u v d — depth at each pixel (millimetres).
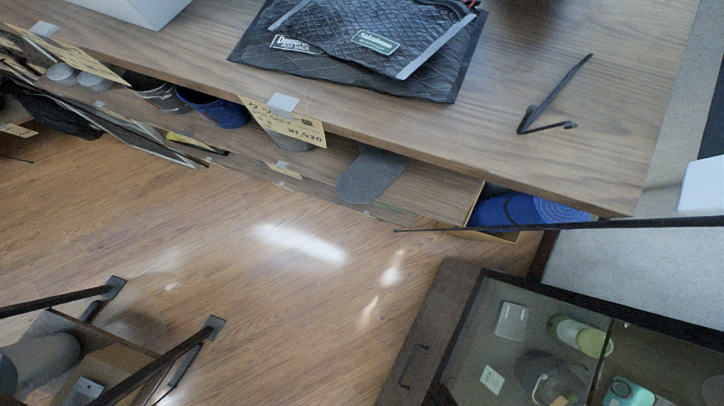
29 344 642
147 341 902
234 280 957
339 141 449
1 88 730
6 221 1021
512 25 199
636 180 164
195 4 206
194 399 855
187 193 1049
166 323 918
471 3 182
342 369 877
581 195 162
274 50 186
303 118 182
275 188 1053
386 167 410
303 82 185
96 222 1018
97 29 199
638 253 650
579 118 176
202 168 1079
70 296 791
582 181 164
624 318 305
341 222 1014
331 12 176
